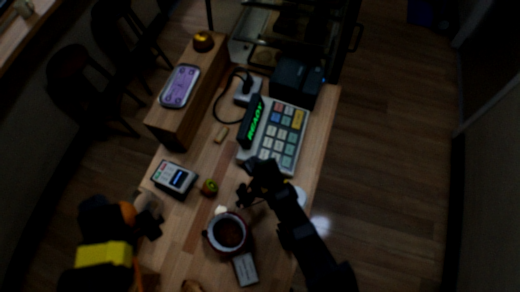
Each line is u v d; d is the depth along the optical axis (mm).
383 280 1566
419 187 1795
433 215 1710
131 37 2220
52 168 1788
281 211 589
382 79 2186
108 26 1940
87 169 1964
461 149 1769
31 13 1189
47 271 1652
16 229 1573
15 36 1138
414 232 1673
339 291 476
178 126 837
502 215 1206
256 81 1033
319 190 1822
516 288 943
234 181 914
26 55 1386
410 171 1846
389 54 2298
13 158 1469
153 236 502
